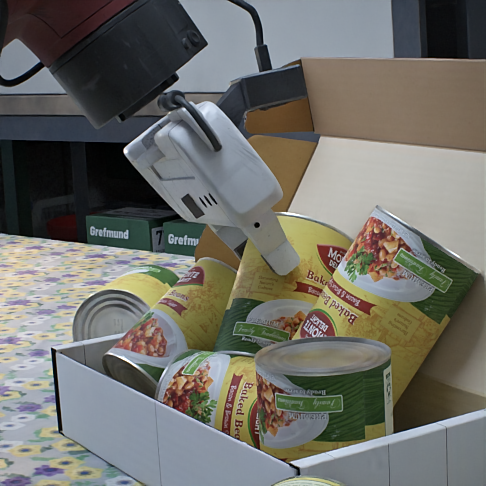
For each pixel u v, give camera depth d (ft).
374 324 2.521
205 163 2.554
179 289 3.026
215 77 5.901
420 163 2.949
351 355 2.395
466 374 2.553
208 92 5.946
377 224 2.566
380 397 2.320
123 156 12.347
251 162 2.566
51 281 4.888
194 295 2.992
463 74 2.771
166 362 2.902
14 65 6.774
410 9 5.170
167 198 3.152
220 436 2.392
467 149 2.839
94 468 2.840
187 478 2.535
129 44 2.696
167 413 2.569
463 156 2.841
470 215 2.742
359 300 2.534
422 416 2.668
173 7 2.877
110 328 3.509
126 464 2.777
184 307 2.974
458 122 2.836
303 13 5.522
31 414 3.254
